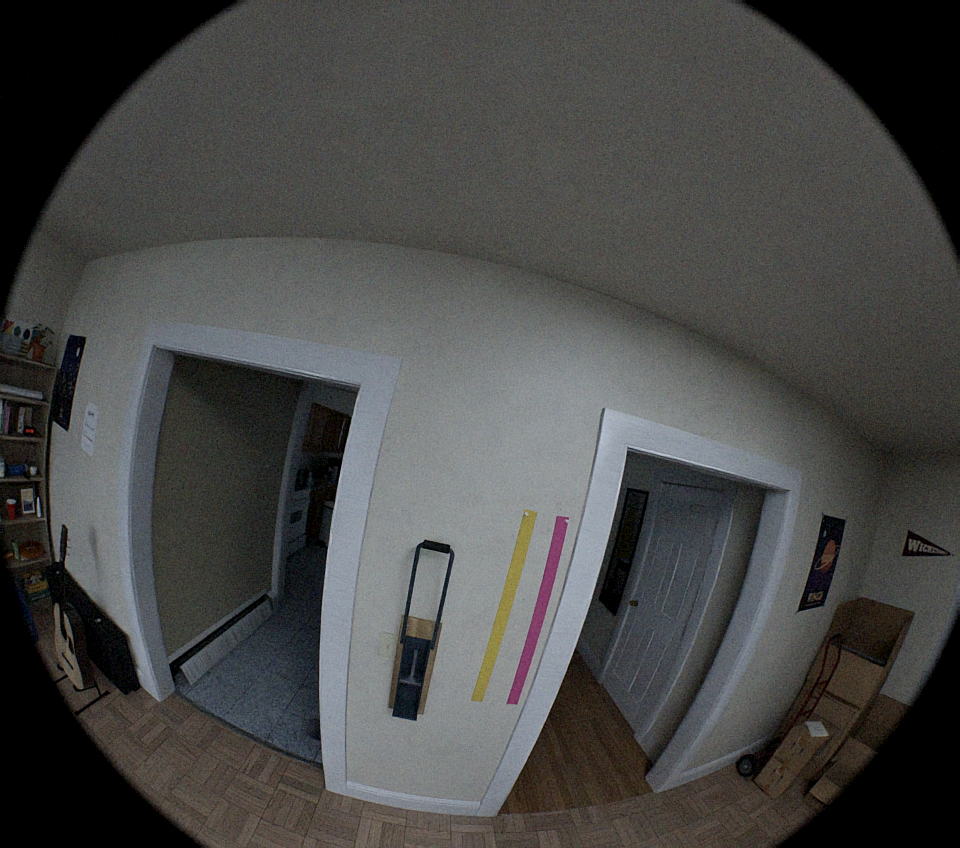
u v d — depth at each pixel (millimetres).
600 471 1027
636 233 720
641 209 625
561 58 284
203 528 1516
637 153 462
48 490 698
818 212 344
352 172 653
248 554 2094
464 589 983
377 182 697
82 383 808
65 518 729
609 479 1029
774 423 1151
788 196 364
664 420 1083
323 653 898
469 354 1027
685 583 1888
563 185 626
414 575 901
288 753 956
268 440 2258
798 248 480
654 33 174
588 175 571
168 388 1103
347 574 930
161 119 237
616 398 1068
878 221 227
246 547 2063
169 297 913
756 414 1139
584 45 244
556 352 1056
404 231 937
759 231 510
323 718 869
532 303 1058
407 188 721
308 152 555
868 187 183
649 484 2736
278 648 1868
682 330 1116
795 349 901
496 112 442
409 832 694
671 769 1012
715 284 793
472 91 391
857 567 1235
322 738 858
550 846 668
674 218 611
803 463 1168
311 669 1800
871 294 418
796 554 1141
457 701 952
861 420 1111
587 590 1001
